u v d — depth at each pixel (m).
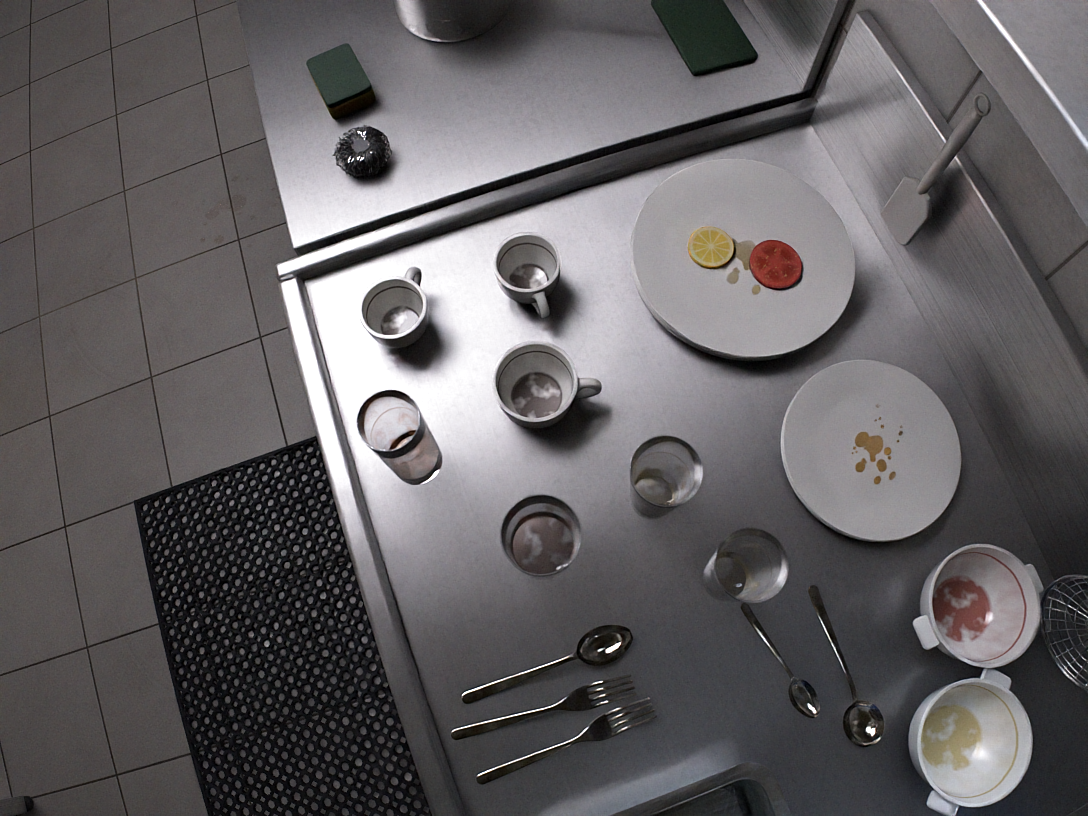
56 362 1.836
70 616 1.629
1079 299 0.671
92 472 1.741
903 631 0.789
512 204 0.948
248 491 1.724
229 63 2.140
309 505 1.713
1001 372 0.792
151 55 2.164
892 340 0.897
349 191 0.949
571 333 0.904
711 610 0.801
